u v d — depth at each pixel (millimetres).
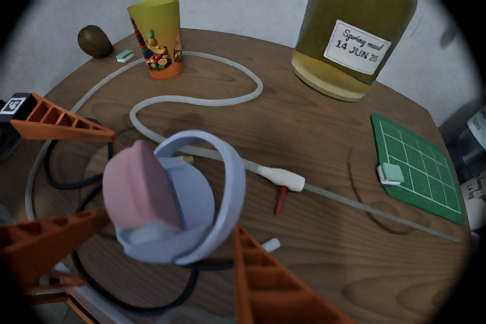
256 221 160
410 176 195
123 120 220
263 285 52
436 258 129
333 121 245
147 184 56
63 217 60
